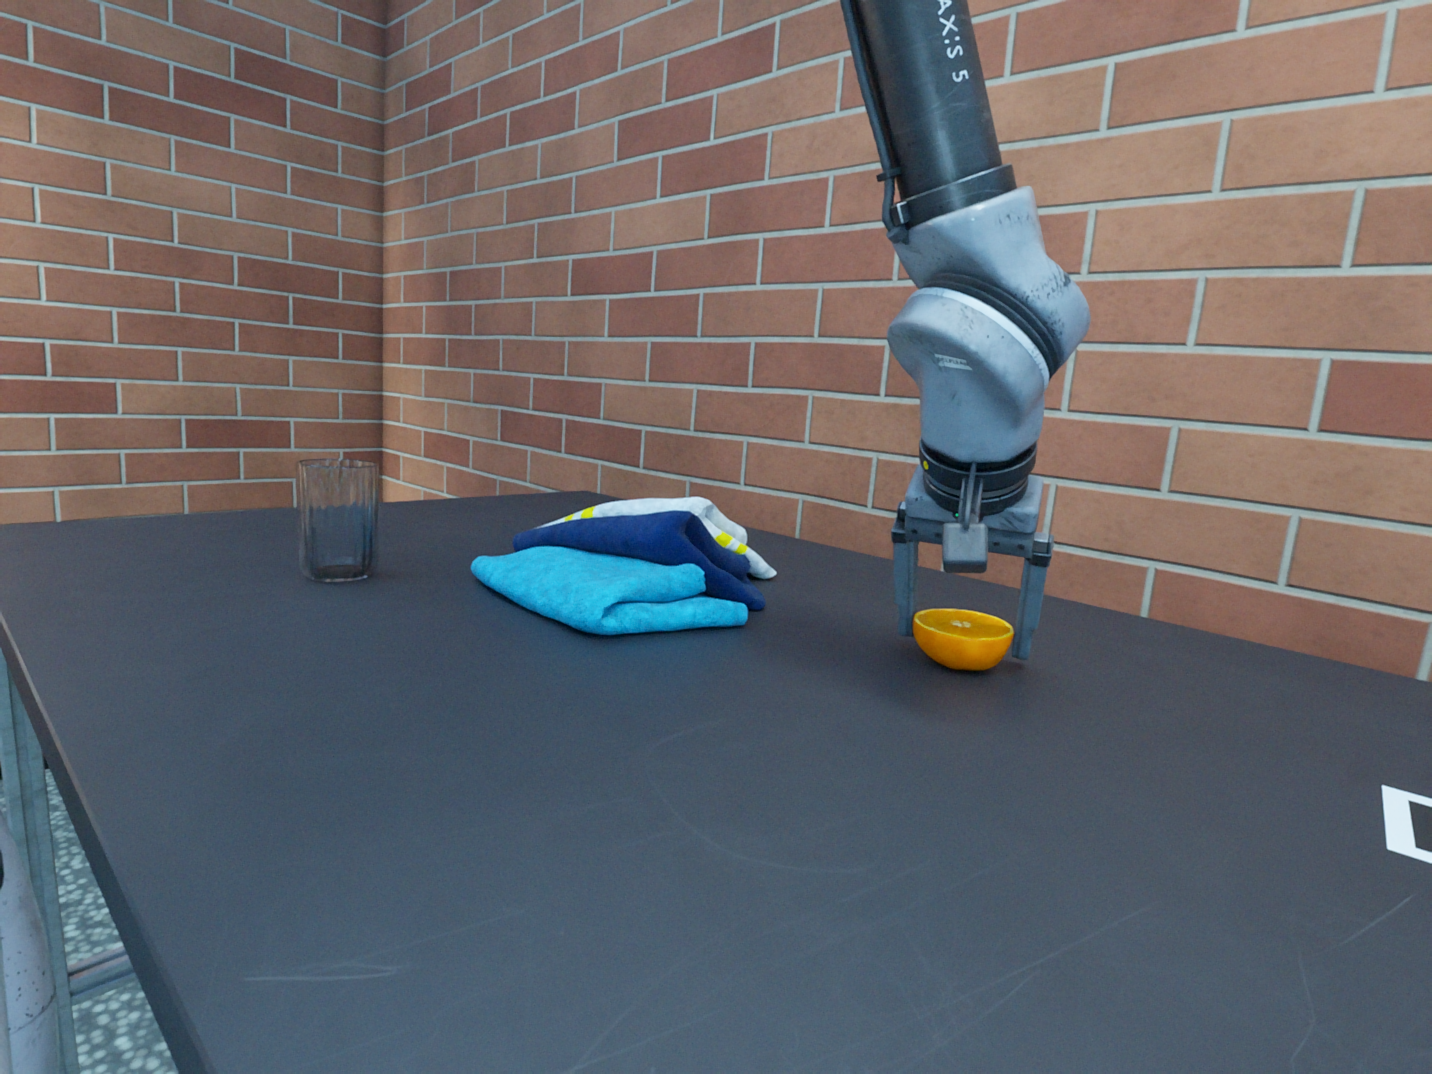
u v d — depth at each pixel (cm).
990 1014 24.2
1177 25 76.4
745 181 115.9
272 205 179.1
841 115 103.7
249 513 92.4
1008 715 48.4
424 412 190.6
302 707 42.1
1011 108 88.3
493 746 39.5
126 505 168.9
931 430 45.6
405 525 92.3
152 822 30.7
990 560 94.7
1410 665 68.2
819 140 106.4
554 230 148.9
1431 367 65.6
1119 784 40.3
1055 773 41.0
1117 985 25.8
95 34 150.6
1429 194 64.7
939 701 49.9
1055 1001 24.9
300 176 182.3
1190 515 79.4
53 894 82.4
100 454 163.9
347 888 27.9
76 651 47.1
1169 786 40.4
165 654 47.8
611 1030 22.6
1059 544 88.8
